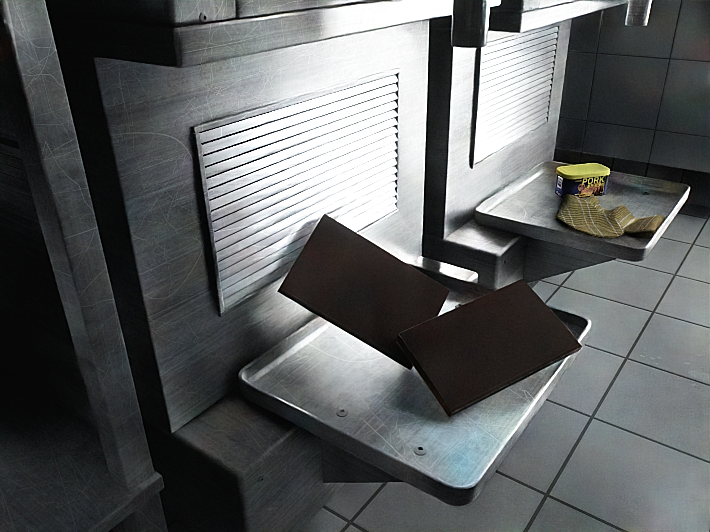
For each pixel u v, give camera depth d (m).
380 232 0.870
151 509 0.525
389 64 0.782
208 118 0.571
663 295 1.371
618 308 1.327
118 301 0.596
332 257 0.710
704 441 0.973
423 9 0.631
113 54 0.451
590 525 0.838
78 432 0.562
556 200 1.169
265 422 0.653
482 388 0.650
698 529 0.829
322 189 0.729
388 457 0.569
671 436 0.984
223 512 0.636
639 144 1.862
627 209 1.082
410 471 0.558
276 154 0.654
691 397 1.066
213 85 0.566
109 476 0.514
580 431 0.998
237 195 0.620
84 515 0.480
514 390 0.678
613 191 1.204
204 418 0.660
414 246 0.963
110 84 0.484
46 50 0.357
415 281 0.730
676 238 1.628
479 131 1.039
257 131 0.621
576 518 0.849
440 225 1.036
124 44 0.439
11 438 0.557
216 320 0.649
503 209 1.135
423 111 0.879
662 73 1.753
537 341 0.689
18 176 0.608
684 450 0.957
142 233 0.545
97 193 0.541
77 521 0.475
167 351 0.605
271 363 0.725
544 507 0.866
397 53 0.789
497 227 1.065
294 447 0.649
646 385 1.097
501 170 1.166
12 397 0.608
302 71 0.656
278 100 0.638
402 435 0.620
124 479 0.494
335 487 0.746
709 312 1.305
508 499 0.880
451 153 0.983
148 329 0.582
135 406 0.481
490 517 0.853
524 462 0.941
